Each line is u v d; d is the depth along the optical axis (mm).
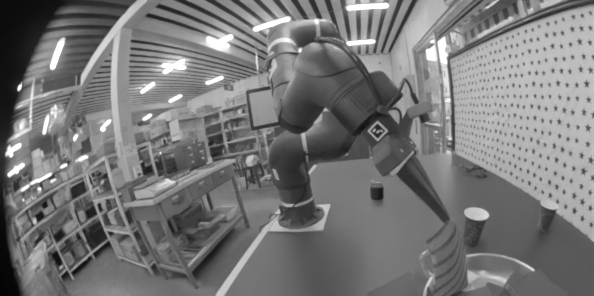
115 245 1458
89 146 2167
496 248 520
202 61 2862
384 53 4621
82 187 1423
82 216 1382
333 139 685
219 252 1881
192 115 3922
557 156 561
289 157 676
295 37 518
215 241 1723
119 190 1190
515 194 821
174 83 3394
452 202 859
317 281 530
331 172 1557
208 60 3003
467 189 967
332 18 2532
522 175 842
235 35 2333
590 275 252
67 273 938
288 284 525
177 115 3395
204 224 1927
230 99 5078
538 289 244
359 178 1340
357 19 2635
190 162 1822
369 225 780
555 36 346
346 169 1589
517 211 679
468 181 1068
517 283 273
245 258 653
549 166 623
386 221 792
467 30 2245
